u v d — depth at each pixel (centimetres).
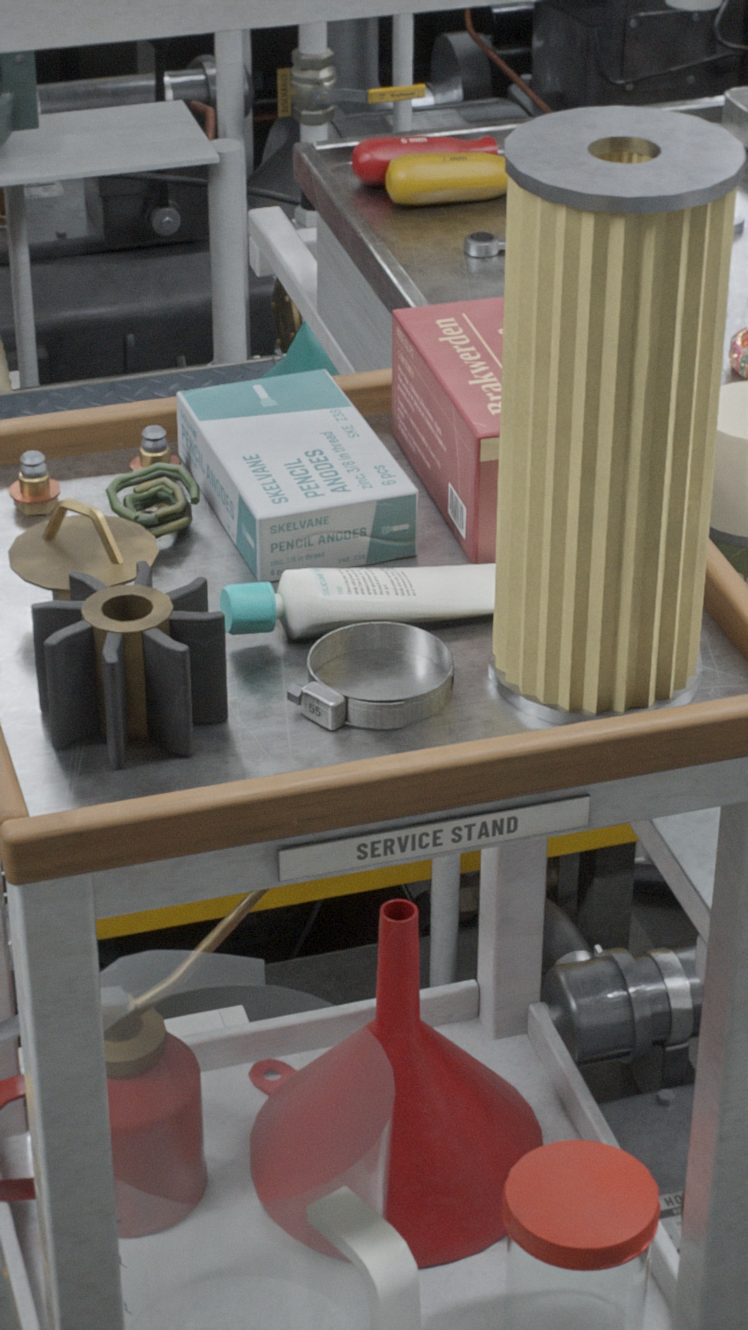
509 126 170.9
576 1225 115.3
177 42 500.7
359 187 165.4
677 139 90.4
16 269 325.7
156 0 179.2
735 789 98.3
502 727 97.9
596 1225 115.3
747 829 99.5
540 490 93.8
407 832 94.3
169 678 94.5
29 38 178.0
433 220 161.0
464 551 109.0
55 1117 96.8
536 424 92.4
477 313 114.1
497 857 133.5
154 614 95.5
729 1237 111.6
